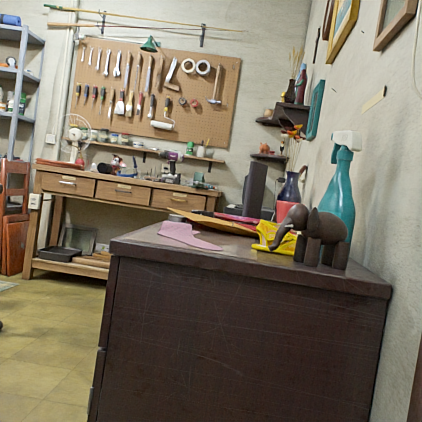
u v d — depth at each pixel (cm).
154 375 81.6
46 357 222.5
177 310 80.7
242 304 79.8
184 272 80.3
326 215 83.9
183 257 79.0
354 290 77.0
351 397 79.1
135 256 79.7
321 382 79.4
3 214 359.1
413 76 64.9
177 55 388.3
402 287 73.3
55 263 354.7
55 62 391.1
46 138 391.8
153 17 390.5
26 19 398.9
